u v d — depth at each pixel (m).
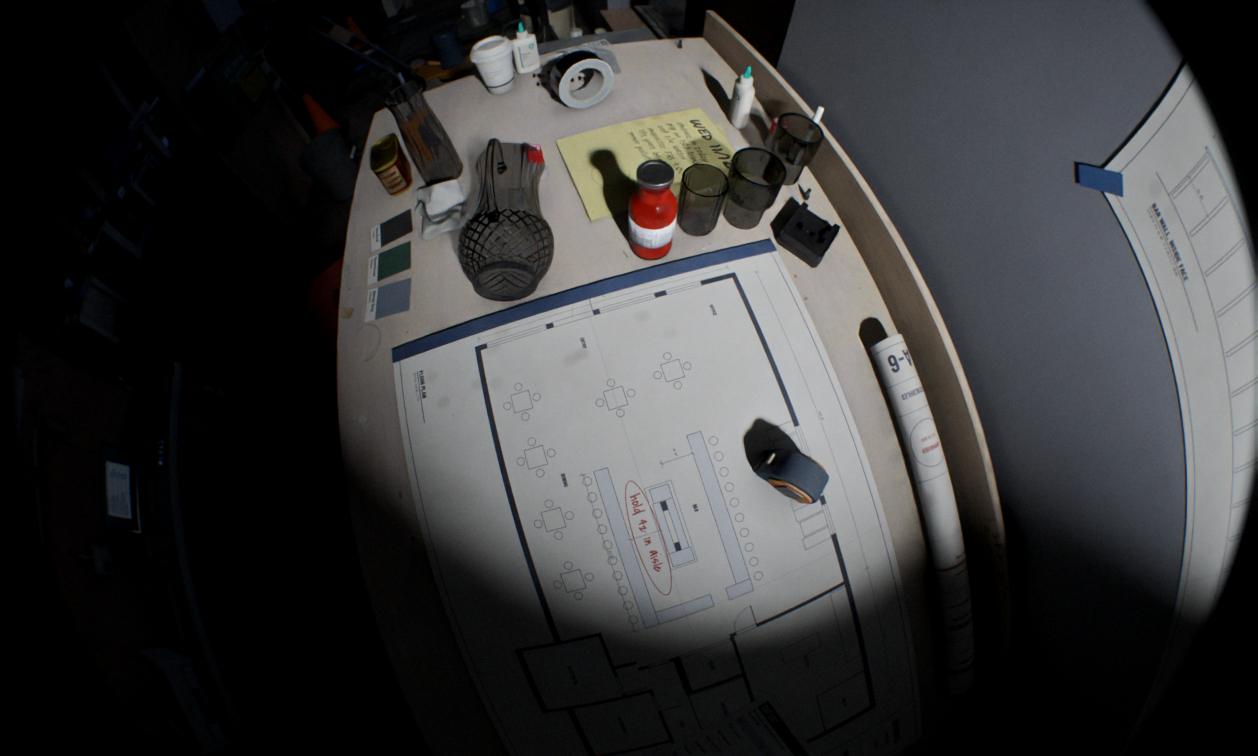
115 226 1.636
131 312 1.604
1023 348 0.327
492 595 0.419
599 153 0.624
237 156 1.059
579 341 0.521
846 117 0.523
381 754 0.695
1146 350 0.136
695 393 0.501
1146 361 0.137
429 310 0.539
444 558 0.431
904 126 0.412
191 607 0.450
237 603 0.945
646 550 0.442
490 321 0.528
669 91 0.699
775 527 0.450
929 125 0.366
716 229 0.583
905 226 0.494
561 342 0.520
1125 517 0.153
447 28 1.755
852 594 0.418
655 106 0.680
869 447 0.483
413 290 0.550
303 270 1.618
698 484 0.467
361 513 0.446
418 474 0.463
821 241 0.583
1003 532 0.353
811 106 0.597
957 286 0.424
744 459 0.476
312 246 1.666
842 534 0.444
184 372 1.423
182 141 0.748
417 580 0.422
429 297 0.546
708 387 0.504
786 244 0.565
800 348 0.522
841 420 0.491
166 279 1.685
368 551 0.430
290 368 1.448
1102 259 0.180
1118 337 0.176
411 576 0.424
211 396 1.200
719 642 0.404
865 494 0.460
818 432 0.486
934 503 0.416
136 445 0.574
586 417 0.491
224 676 0.596
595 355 0.515
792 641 0.401
